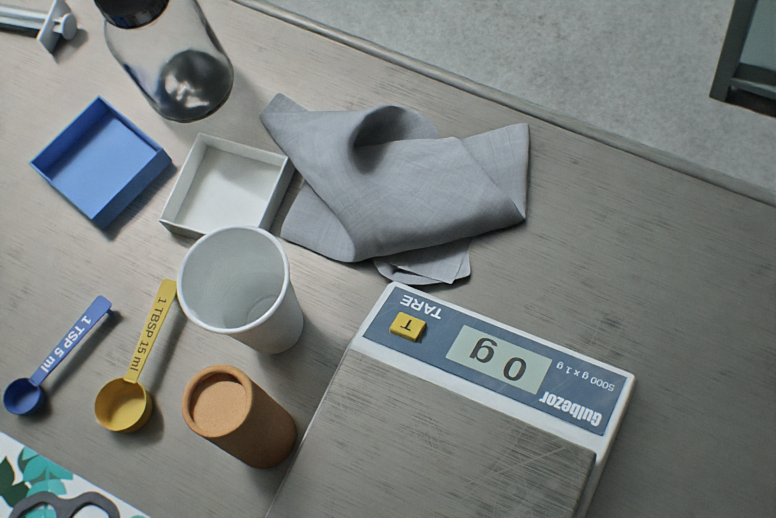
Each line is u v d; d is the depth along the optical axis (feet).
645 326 2.520
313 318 2.662
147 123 2.965
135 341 2.716
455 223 2.610
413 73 2.890
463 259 2.647
